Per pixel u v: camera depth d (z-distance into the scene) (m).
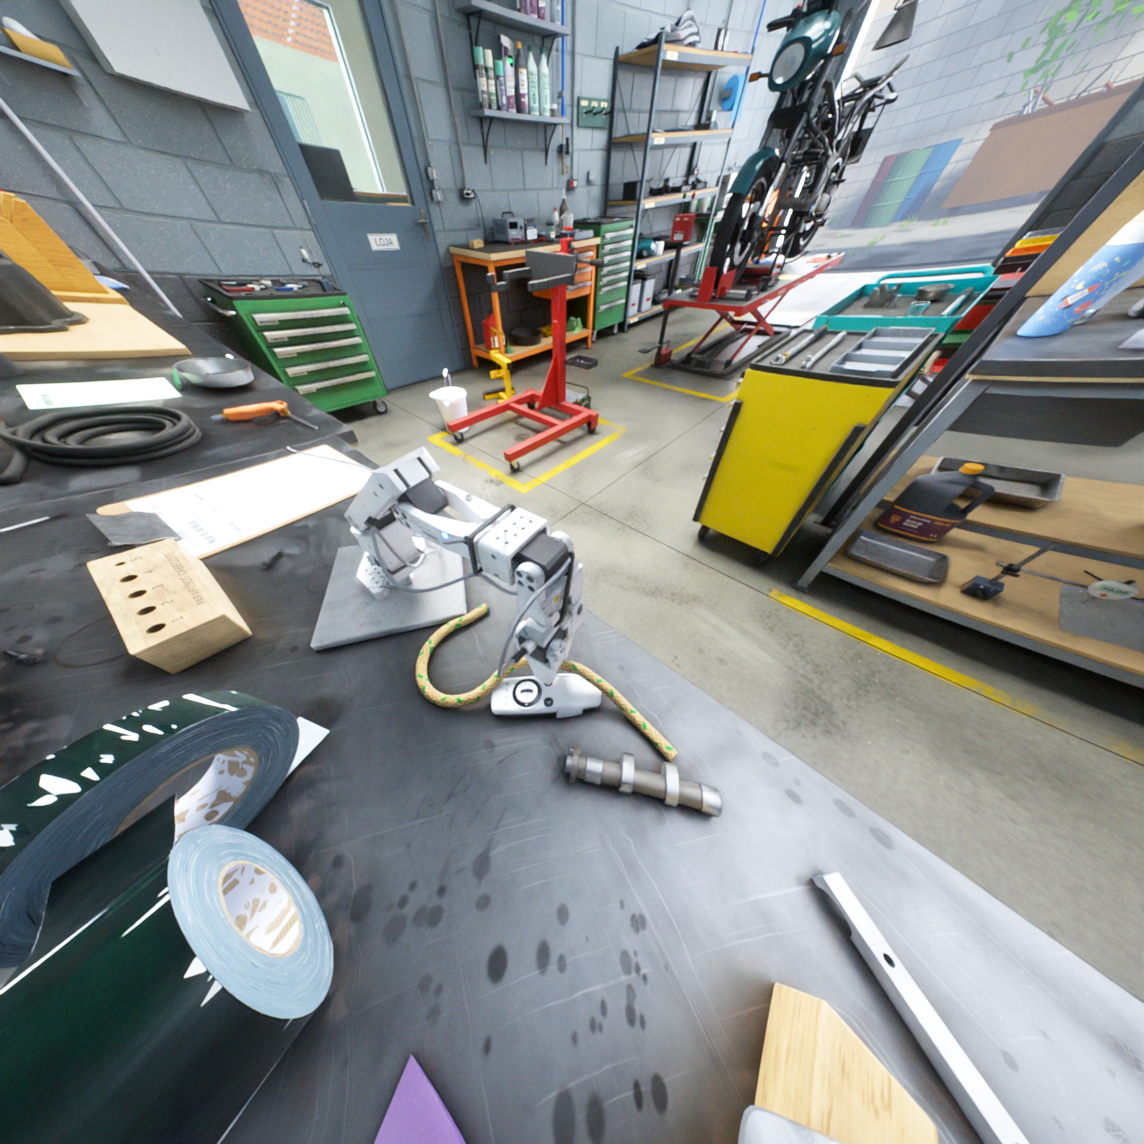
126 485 0.704
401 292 3.222
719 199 5.393
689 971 0.259
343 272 2.911
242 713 0.283
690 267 6.148
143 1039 0.176
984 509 1.746
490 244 3.438
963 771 1.182
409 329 3.383
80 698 0.404
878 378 1.145
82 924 0.201
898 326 1.527
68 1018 0.177
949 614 1.383
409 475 0.288
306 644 0.437
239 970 0.197
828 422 1.263
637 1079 0.236
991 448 2.469
